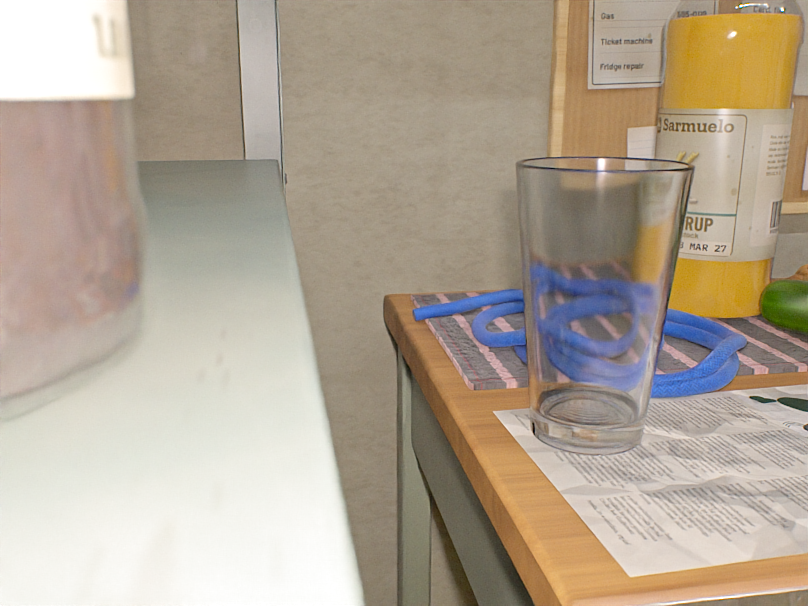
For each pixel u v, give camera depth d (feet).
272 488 0.345
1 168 0.386
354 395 2.576
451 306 2.093
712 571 1.001
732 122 1.909
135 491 0.342
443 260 2.509
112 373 0.489
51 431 0.404
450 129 2.405
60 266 0.421
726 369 1.638
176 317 0.614
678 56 1.974
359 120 2.352
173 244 0.922
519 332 1.751
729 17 1.861
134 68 2.209
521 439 1.383
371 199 2.419
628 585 0.972
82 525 0.315
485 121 2.417
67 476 0.356
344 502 2.670
